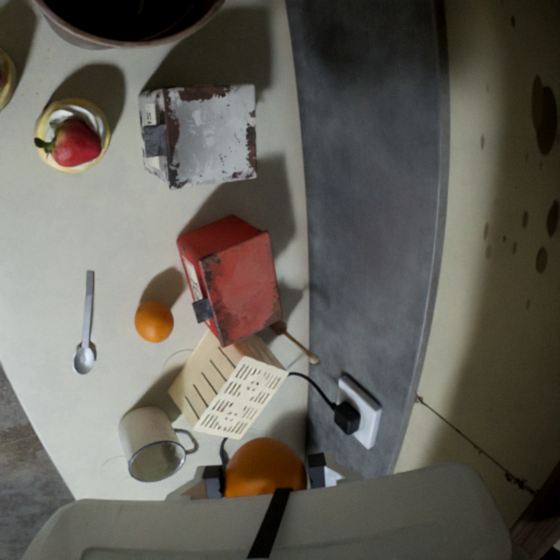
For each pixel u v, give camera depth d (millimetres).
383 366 458
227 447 661
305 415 706
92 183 434
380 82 343
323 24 386
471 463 345
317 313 586
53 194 423
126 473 603
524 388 272
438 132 298
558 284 228
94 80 397
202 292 458
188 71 426
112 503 173
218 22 417
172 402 579
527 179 238
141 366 538
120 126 423
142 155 442
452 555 90
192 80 431
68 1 356
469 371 339
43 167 410
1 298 441
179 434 609
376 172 391
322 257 536
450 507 113
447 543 96
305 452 750
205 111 349
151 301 483
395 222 384
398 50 307
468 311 330
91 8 362
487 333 310
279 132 489
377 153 380
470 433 345
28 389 492
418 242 359
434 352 387
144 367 540
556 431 236
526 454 269
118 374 530
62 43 372
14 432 1518
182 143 353
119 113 418
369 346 479
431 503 120
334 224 489
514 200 256
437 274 356
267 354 540
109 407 544
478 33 236
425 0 257
